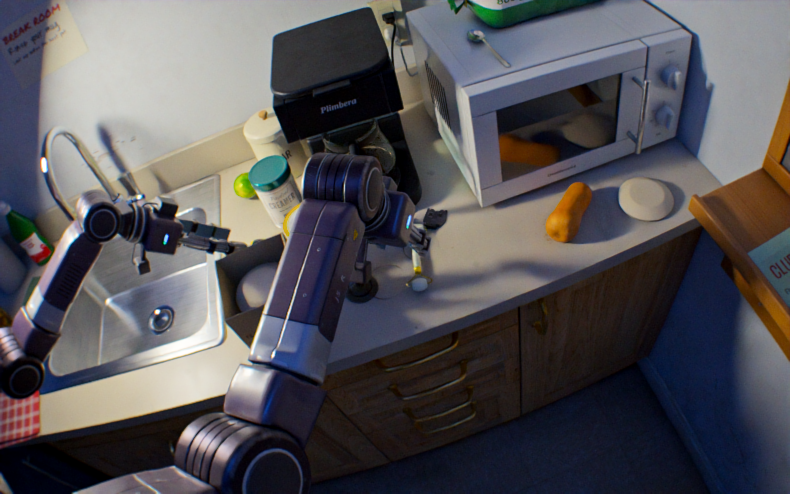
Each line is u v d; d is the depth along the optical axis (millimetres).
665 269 1095
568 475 1360
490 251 891
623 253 850
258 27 987
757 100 728
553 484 1349
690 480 1251
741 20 693
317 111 777
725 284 987
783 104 645
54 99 886
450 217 960
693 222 874
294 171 1091
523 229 914
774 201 694
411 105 1227
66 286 606
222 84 1043
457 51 859
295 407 390
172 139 1084
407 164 1020
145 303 1131
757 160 778
